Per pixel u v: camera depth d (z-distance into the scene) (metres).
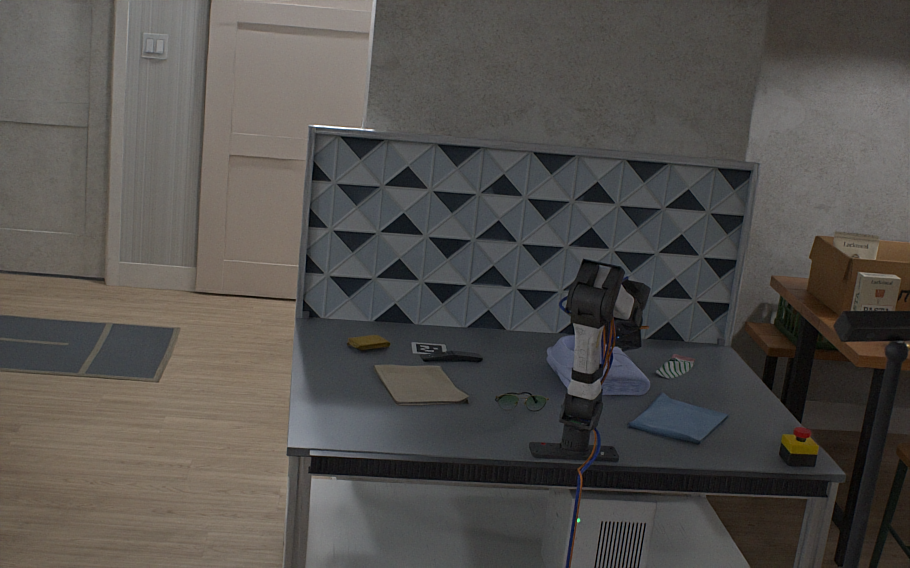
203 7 5.967
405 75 3.722
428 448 2.944
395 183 3.694
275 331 5.883
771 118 4.982
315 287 3.759
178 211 6.232
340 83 6.069
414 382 3.336
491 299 3.822
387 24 3.677
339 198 3.691
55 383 5.004
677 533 3.749
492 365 3.535
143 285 6.309
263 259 6.284
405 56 3.707
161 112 6.091
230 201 6.191
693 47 3.759
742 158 3.865
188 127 6.120
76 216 6.277
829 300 4.341
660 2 3.715
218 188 6.159
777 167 5.040
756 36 3.762
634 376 3.399
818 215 5.109
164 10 5.957
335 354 3.493
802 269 5.169
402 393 3.252
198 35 6.001
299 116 6.099
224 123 6.073
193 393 5.058
